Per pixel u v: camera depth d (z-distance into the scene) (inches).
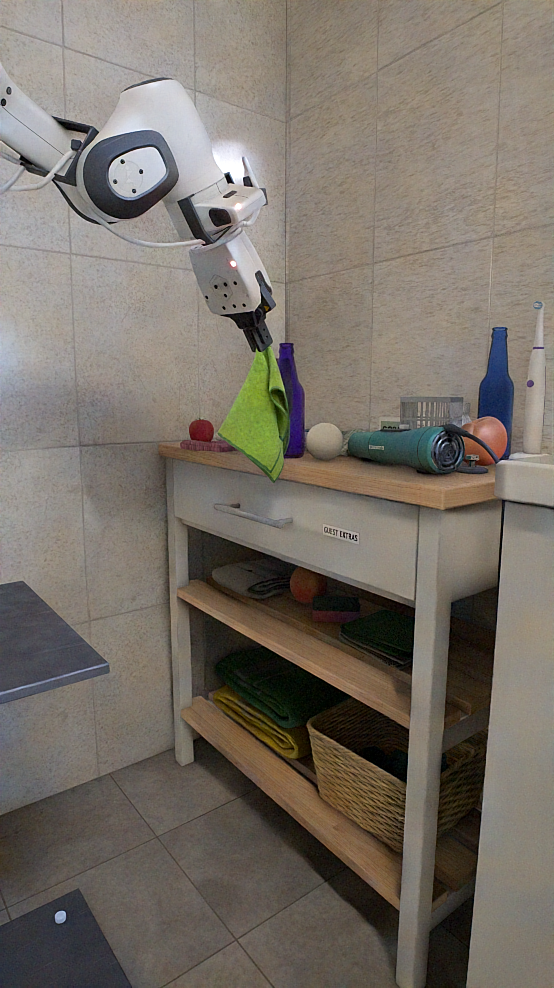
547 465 21.68
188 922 39.67
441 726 31.99
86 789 53.33
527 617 23.38
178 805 51.37
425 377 47.78
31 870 43.90
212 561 59.69
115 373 50.92
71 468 49.67
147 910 40.58
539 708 23.31
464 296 44.13
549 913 23.72
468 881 36.56
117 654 54.55
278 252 59.61
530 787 23.95
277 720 47.96
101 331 49.68
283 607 49.05
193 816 50.03
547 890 23.71
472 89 41.71
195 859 45.27
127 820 49.44
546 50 37.22
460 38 41.98
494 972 26.22
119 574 53.63
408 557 31.30
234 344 57.89
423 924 33.82
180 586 54.02
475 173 42.29
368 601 50.57
